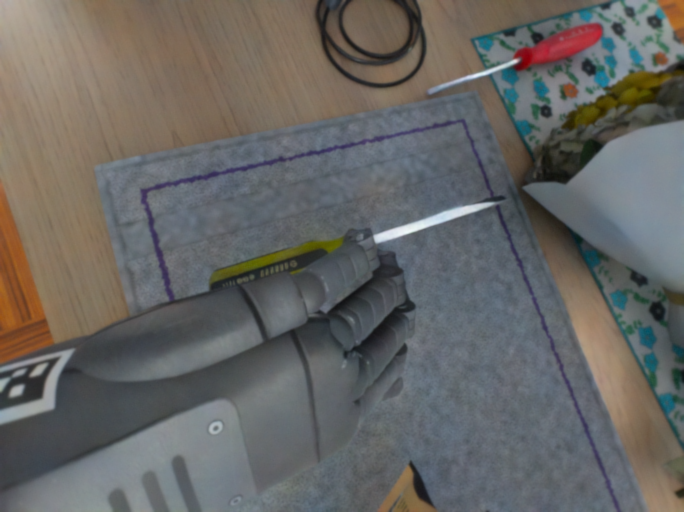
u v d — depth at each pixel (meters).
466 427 0.235
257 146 0.246
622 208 0.190
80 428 0.051
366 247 0.094
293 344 0.069
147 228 0.221
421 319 0.244
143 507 0.054
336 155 0.257
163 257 0.219
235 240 0.230
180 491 0.057
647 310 0.288
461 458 0.230
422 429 0.229
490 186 0.278
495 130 0.295
